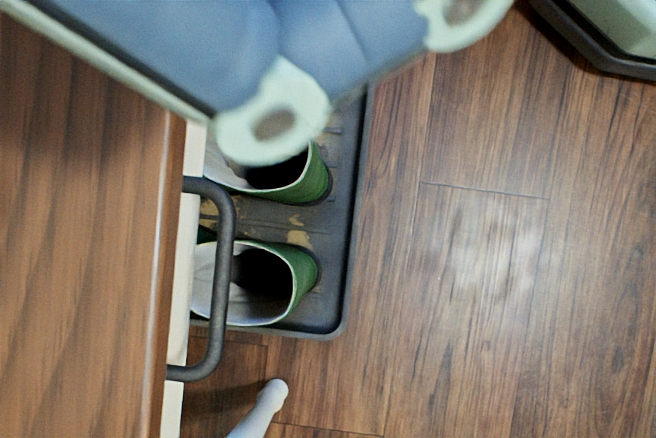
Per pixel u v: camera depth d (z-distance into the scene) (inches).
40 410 10.30
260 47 2.51
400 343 41.94
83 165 9.73
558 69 39.37
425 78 39.52
